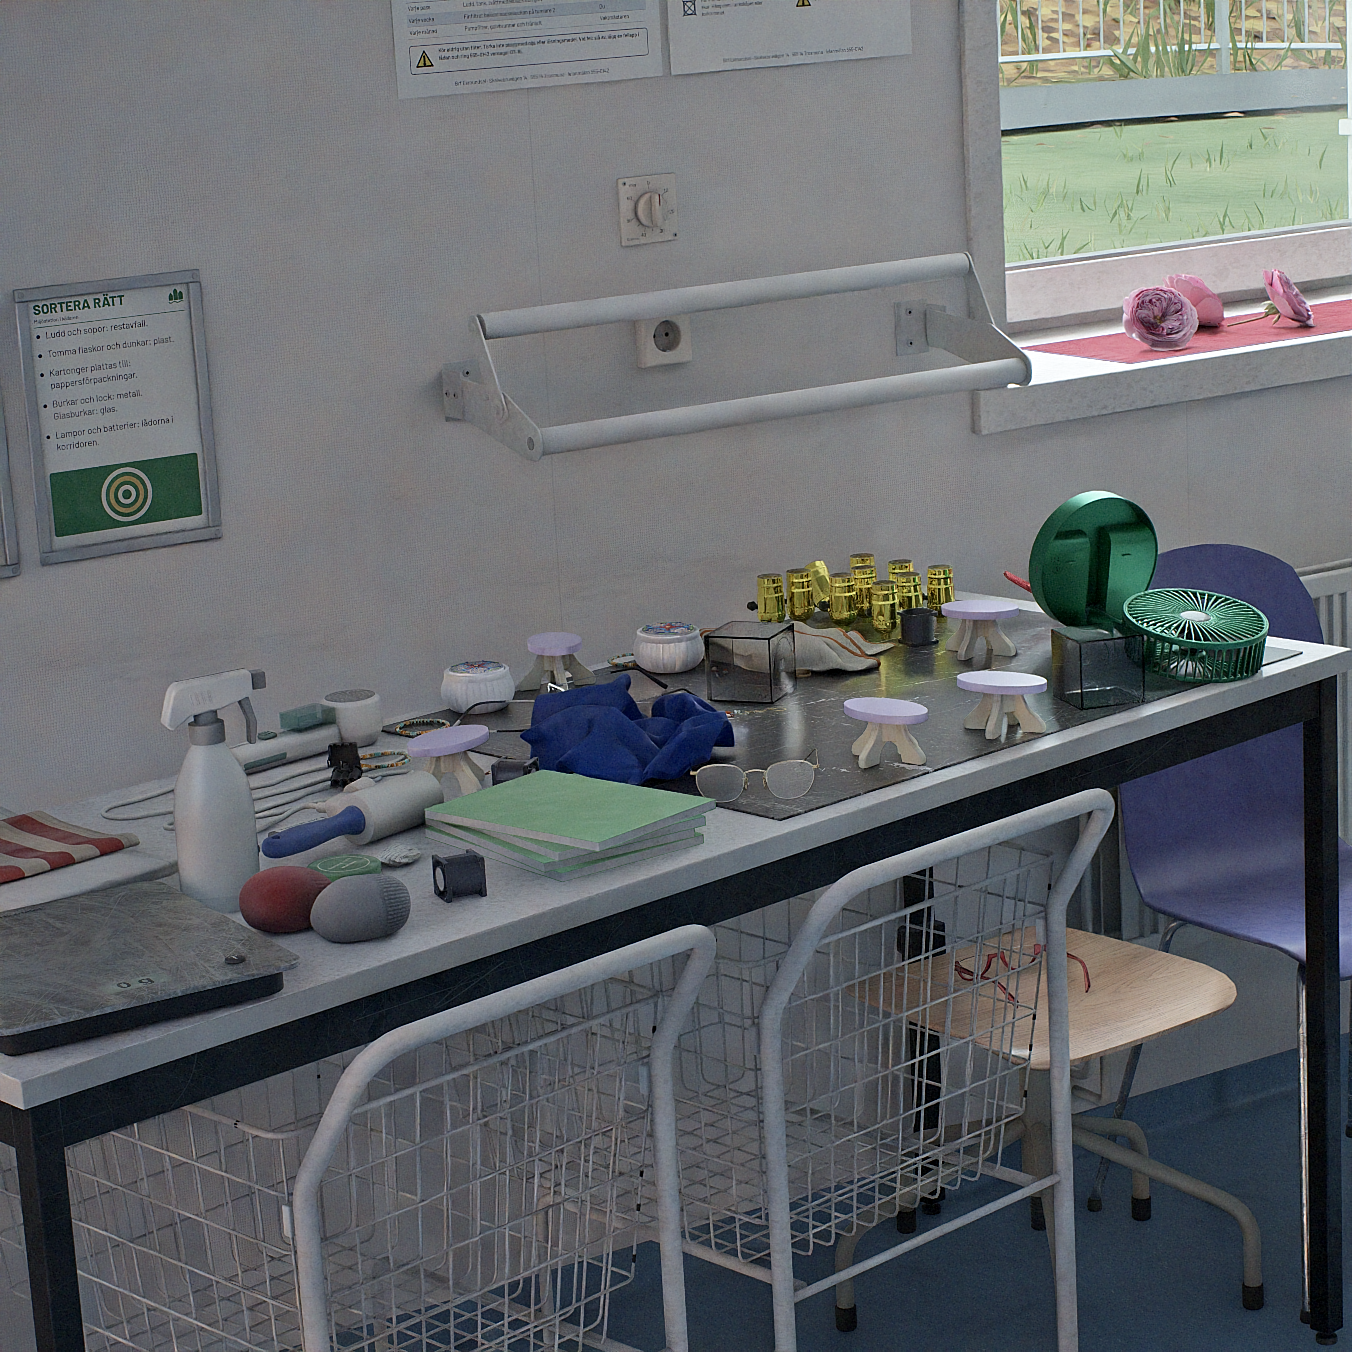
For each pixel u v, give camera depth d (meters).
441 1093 4.076
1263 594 4.449
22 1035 2.677
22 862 3.124
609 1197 3.285
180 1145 3.896
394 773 3.497
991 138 4.260
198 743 3.025
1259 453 4.614
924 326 4.266
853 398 3.967
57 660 3.711
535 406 3.984
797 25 4.087
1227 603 3.787
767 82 4.082
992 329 4.146
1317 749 3.835
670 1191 3.225
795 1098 4.370
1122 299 4.890
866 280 4.083
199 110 3.691
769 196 4.112
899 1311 4.174
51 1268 2.689
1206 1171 4.567
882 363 4.246
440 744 3.391
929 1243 4.378
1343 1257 4.260
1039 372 4.453
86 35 3.607
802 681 3.801
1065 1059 3.617
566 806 3.203
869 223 4.198
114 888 3.030
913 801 3.327
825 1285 3.400
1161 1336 4.061
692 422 3.851
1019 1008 4.040
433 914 3.006
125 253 3.673
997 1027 3.582
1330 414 4.673
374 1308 3.549
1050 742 3.482
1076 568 3.886
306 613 3.867
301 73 3.749
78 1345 2.718
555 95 3.927
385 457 3.888
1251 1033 4.793
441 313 3.895
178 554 3.768
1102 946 4.239
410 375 3.887
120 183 3.656
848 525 4.260
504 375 3.954
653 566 4.112
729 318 4.110
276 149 3.749
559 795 3.244
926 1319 4.146
